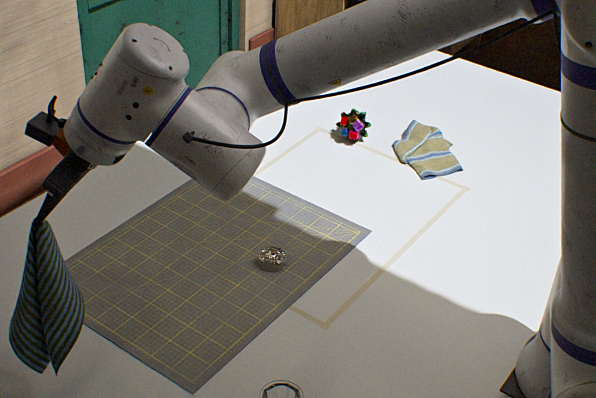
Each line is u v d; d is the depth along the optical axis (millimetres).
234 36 3147
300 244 1802
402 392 1476
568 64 928
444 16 1059
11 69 2273
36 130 1164
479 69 2554
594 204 988
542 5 1013
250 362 1516
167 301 1633
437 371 1521
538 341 1414
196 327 1579
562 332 1126
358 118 2130
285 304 1644
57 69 2416
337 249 1794
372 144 2161
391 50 1104
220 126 1102
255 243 1797
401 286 1710
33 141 2441
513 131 2254
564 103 966
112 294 1641
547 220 1925
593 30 850
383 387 1483
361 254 1788
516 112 2342
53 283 1309
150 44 1062
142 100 1071
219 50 3151
